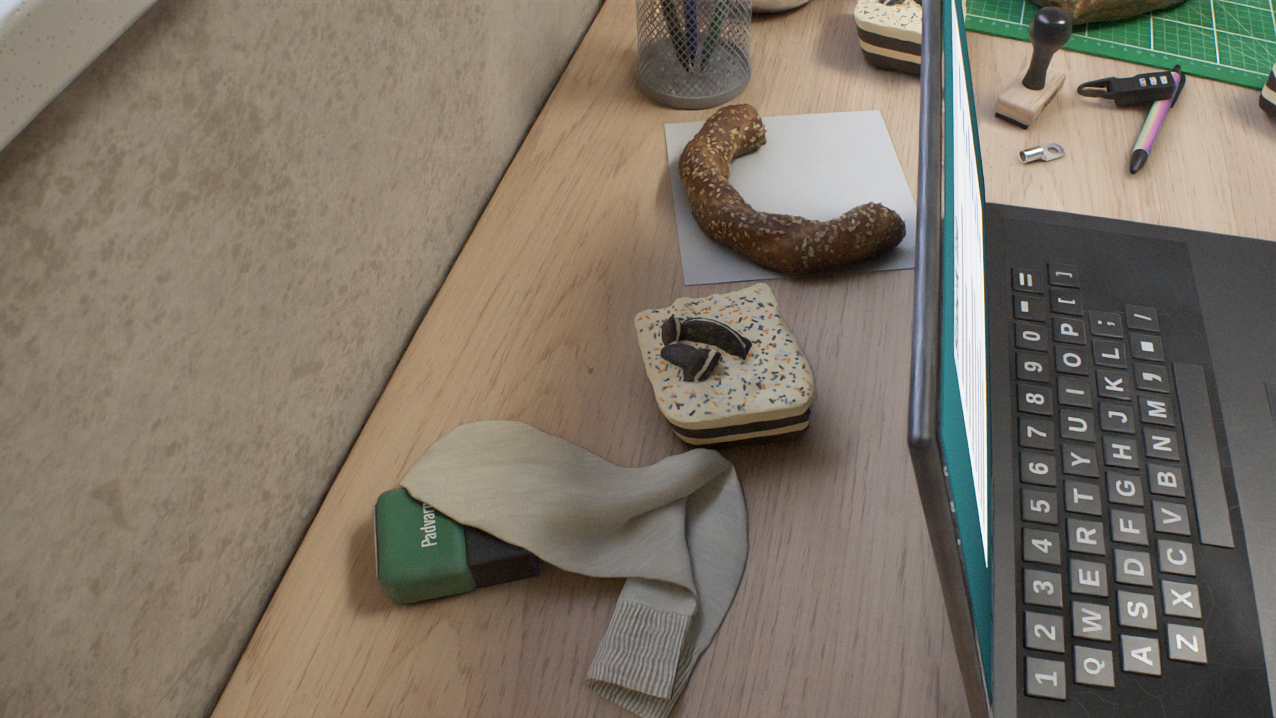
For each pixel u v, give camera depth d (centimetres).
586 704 38.9
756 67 66.7
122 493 33.4
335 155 43.3
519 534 40.6
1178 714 36.0
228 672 42.4
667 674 38.6
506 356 50.8
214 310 36.9
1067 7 66.6
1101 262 51.7
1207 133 61.2
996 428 45.0
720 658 40.0
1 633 28.6
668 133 62.1
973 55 67.2
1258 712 35.8
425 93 50.8
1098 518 41.8
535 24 64.1
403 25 46.9
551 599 41.9
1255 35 68.2
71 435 30.4
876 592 41.7
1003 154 60.1
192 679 39.6
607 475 45.2
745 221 52.8
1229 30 68.6
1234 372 46.7
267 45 36.7
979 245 42.4
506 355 50.8
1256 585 39.3
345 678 39.8
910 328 51.2
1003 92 61.4
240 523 41.4
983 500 34.5
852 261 53.6
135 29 29.6
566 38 70.7
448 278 54.6
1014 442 44.5
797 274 53.8
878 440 46.7
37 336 28.2
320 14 39.7
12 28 22.0
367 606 41.9
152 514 35.3
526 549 40.6
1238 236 52.9
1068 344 48.1
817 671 39.5
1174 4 69.9
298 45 38.7
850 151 60.5
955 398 25.1
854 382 49.0
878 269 53.9
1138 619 38.5
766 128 62.2
